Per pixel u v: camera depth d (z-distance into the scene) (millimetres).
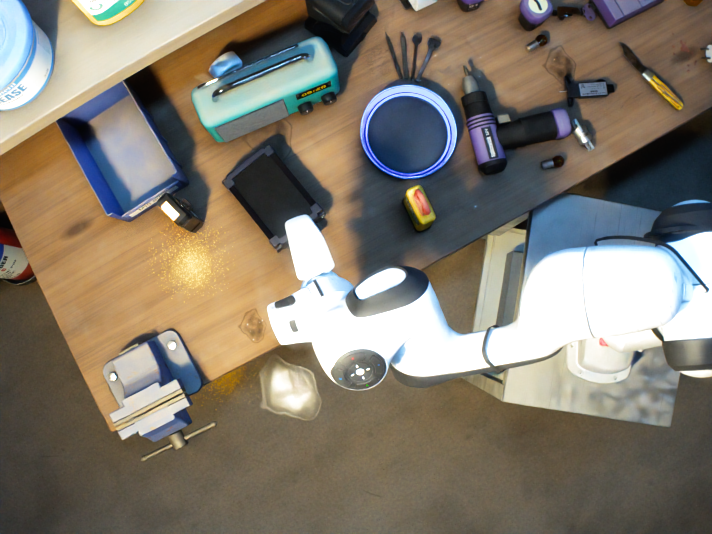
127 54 1015
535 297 854
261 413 2307
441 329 997
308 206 1375
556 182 1362
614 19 1299
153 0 1013
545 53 1374
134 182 1477
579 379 1473
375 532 2239
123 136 1485
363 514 2247
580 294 813
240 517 2301
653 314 779
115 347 1472
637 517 2118
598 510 2139
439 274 2247
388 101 1413
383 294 963
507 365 957
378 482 2245
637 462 2128
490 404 2207
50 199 1506
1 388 2435
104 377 1473
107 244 1484
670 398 1441
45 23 1036
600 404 1464
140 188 1475
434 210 1394
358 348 939
